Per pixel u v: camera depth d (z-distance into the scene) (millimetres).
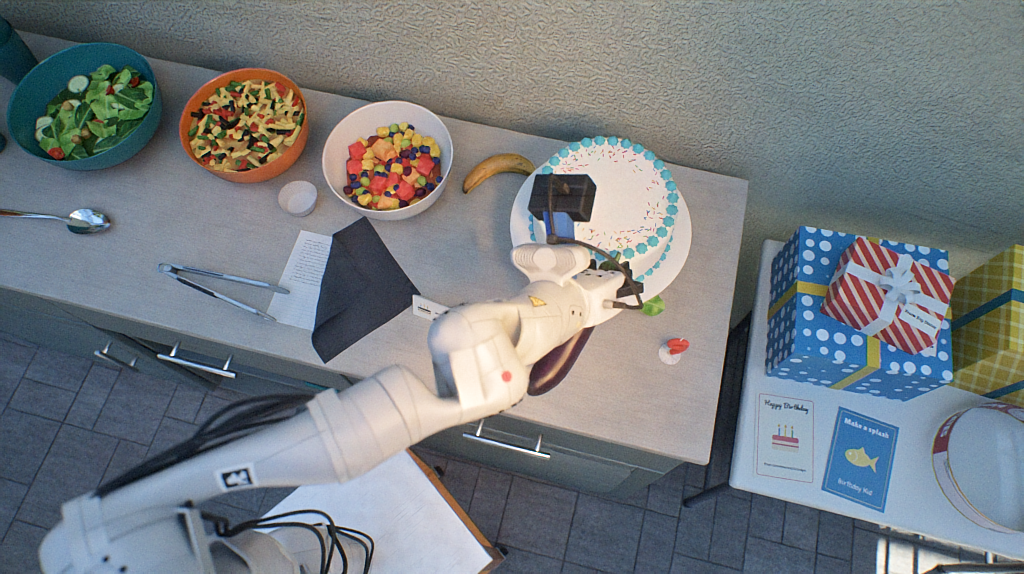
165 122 1325
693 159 1347
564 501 1906
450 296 1178
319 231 1229
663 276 1068
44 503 1921
